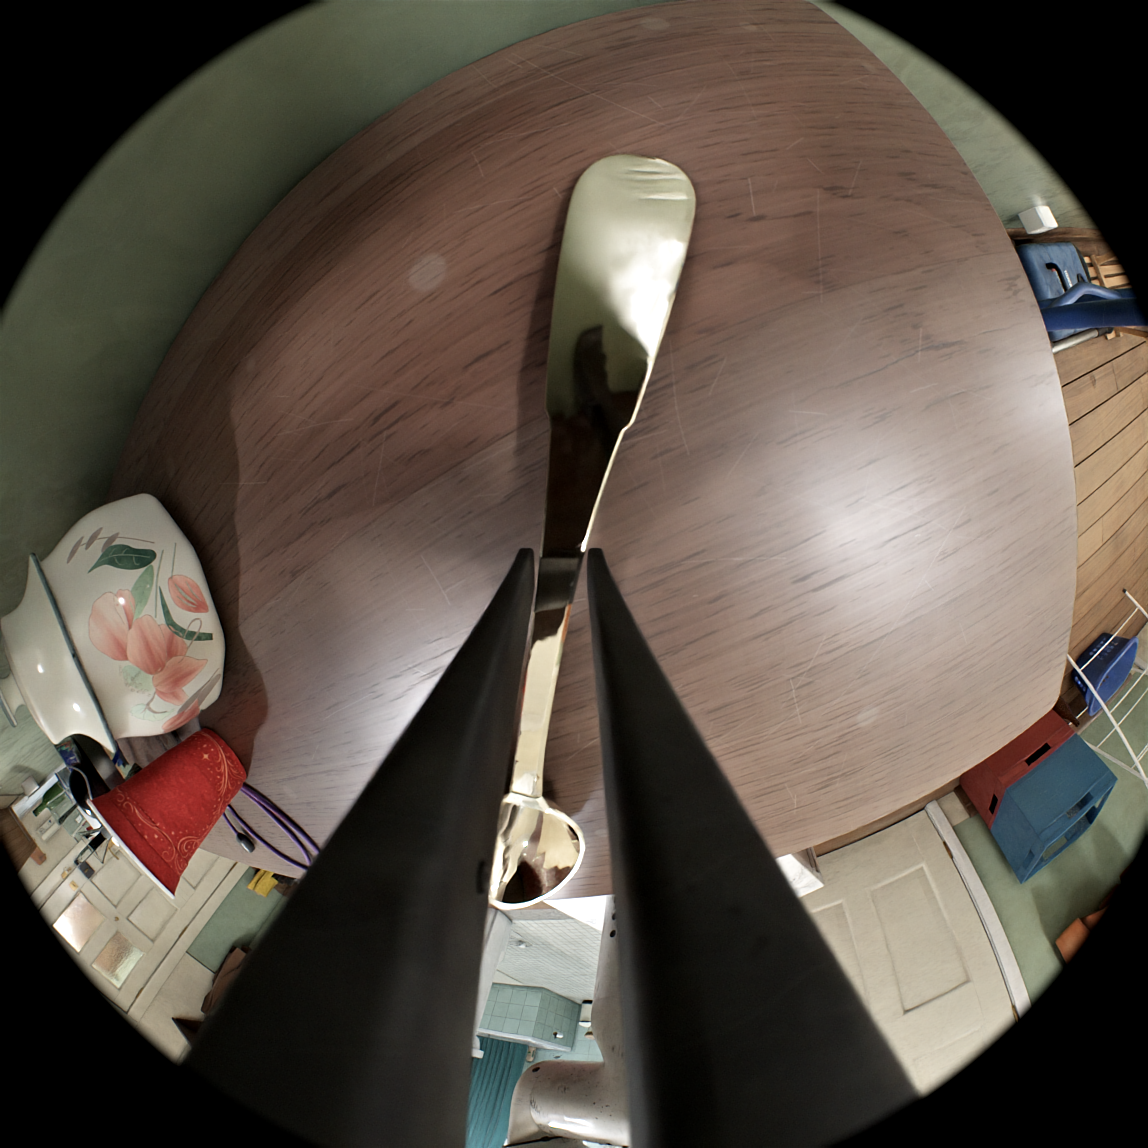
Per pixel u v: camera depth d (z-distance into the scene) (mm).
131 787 118
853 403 87
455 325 96
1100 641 679
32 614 60
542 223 83
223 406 114
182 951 1079
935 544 94
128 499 112
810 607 108
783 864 347
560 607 93
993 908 516
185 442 122
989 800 786
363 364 103
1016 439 76
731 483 100
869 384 84
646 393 96
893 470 90
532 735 105
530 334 95
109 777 136
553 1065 186
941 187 51
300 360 104
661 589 113
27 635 56
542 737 105
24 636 54
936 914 681
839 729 120
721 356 90
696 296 85
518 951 1934
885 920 803
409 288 93
